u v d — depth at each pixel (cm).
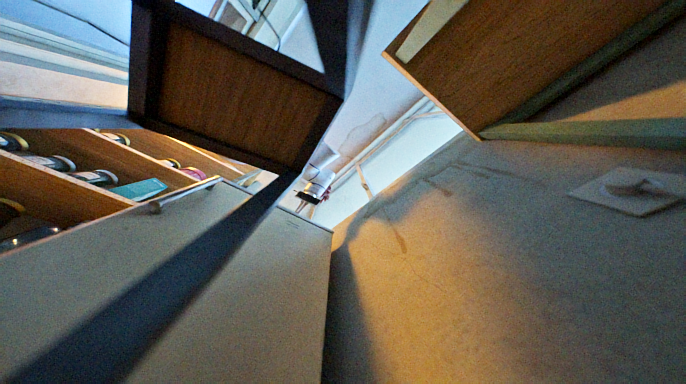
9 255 23.3
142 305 10.8
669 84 31.8
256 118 43.1
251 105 41.6
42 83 74.4
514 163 43.2
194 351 25.5
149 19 31.4
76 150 81.5
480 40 43.9
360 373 33.6
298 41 169.4
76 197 60.1
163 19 32.9
